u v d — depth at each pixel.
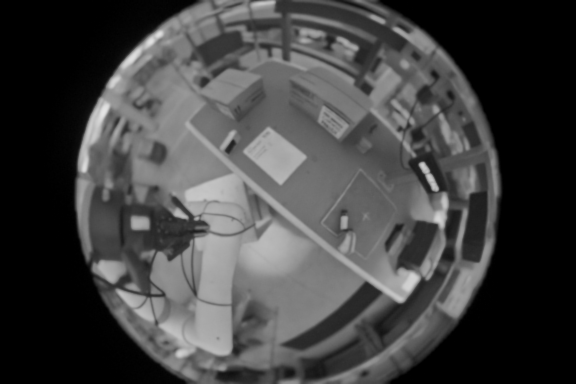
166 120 1.442
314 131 0.474
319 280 1.253
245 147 0.468
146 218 0.091
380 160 0.467
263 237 1.295
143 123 1.026
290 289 1.243
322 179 0.458
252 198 1.077
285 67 0.514
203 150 1.374
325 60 0.565
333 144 0.470
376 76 0.496
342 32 0.251
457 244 0.491
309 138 0.471
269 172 0.458
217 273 0.253
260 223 1.160
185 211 0.161
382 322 1.089
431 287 0.754
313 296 1.233
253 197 1.077
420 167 0.221
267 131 0.472
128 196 0.070
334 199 0.453
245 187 0.638
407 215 0.447
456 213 0.942
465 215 0.508
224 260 0.283
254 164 0.462
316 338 1.136
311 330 1.160
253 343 0.624
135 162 1.383
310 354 1.081
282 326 1.180
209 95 0.355
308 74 0.340
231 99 0.350
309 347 1.106
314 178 0.458
